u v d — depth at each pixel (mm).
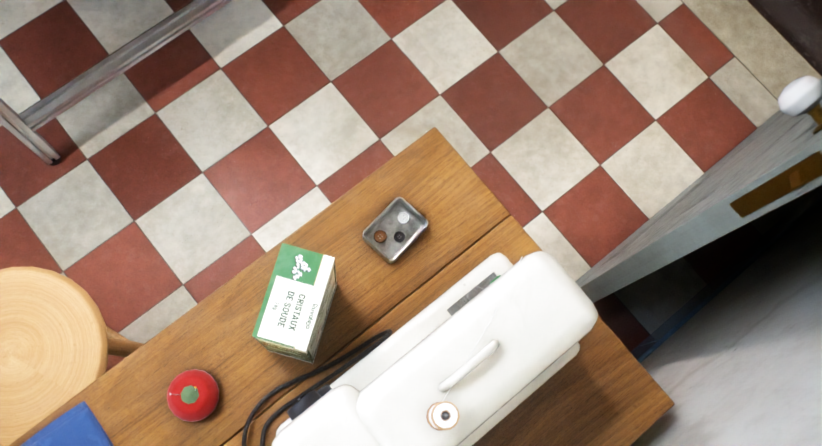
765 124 1849
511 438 1024
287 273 889
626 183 1936
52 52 1933
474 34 2014
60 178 1855
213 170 1882
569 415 1036
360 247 1076
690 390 1185
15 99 1897
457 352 773
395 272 1070
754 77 2031
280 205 1870
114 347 1440
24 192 1841
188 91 1929
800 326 1066
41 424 994
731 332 1315
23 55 1927
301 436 750
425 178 1106
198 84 1935
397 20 2011
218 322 1039
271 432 1009
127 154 1879
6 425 1276
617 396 1046
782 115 1746
